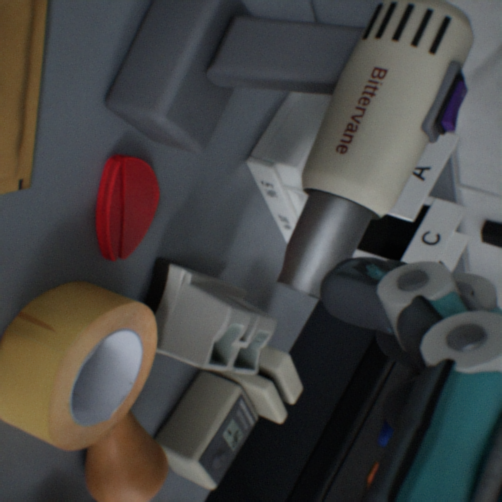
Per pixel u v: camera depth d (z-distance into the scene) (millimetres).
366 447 1262
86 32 583
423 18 554
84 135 618
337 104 566
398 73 551
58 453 736
